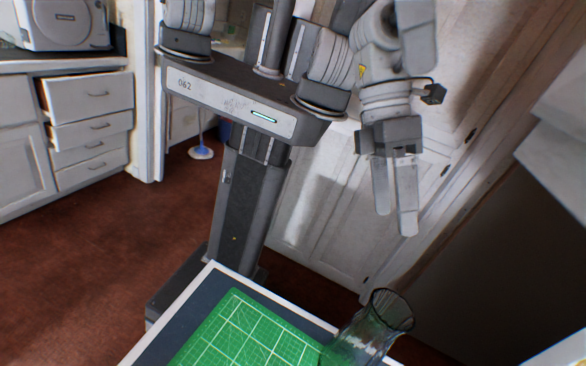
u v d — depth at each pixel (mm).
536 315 1232
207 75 590
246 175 996
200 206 1974
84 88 1356
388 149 330
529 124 970
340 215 1483
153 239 1626
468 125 1074
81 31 1343
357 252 1553
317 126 591
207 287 546
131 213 1741
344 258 1608
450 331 1451
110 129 1617
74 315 1188
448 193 1181
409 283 1444
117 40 1531
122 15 1470
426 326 1496
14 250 1343
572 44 842
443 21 961
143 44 1484
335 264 1655
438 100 377
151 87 1644
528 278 1170
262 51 772
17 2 1119
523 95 940
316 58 530
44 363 1031
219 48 2383
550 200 1010
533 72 909
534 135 274
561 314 1188
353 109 1228
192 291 530
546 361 443
